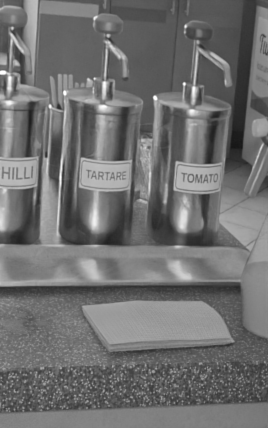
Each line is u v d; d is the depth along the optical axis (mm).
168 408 1130
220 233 1561
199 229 1469
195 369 1115
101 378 1084
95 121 1393
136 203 1662
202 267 1400
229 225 5093
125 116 1402
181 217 1461
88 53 5770
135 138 1430
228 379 1129
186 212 1459
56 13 5666
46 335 1139
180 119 1435
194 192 1453
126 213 1443
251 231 5040
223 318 1243
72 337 1142
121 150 1410
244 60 6596
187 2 5828
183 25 5896
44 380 1066
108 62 1429
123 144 1410
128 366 1091
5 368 1052
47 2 5638
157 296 1287
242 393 1139
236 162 6354
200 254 1438
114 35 5790
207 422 1148
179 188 1453
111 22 1401
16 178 1373
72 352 1105
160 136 1462
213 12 5931
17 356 1081
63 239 1453
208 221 1474
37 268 1327
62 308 1217
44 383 1066
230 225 5095
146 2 5802
